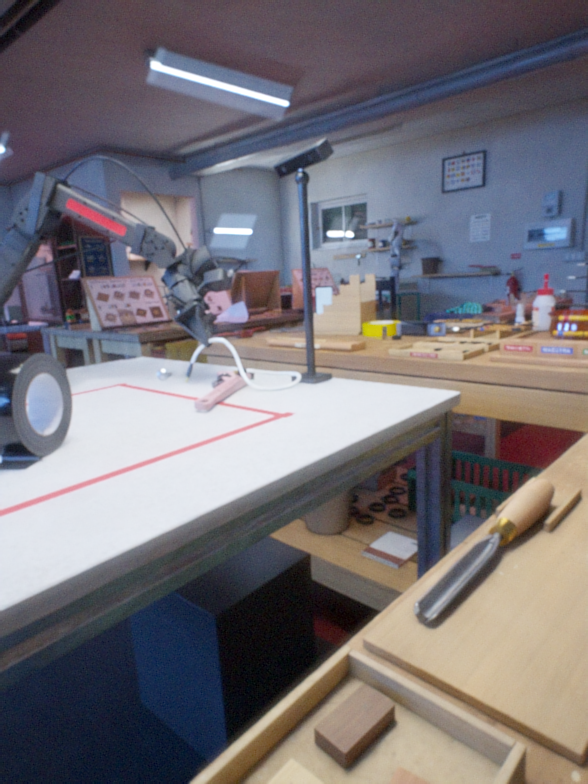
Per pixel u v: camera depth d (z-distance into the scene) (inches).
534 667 10.42
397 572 57.02
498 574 13.53
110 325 118.54
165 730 39.47
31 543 17.51
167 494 20.85
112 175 212.13
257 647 35.93
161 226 337.00
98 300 118.96
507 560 14.14
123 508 19.79
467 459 74.90
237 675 34.70
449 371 45.12
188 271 42.99
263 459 24.21
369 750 8.90
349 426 28.63
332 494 25.78
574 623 11.61
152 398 38.12
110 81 142.38
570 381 38.72
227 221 256.62
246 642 35.03
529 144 193.81
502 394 42.42
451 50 134.15
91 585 16.01
